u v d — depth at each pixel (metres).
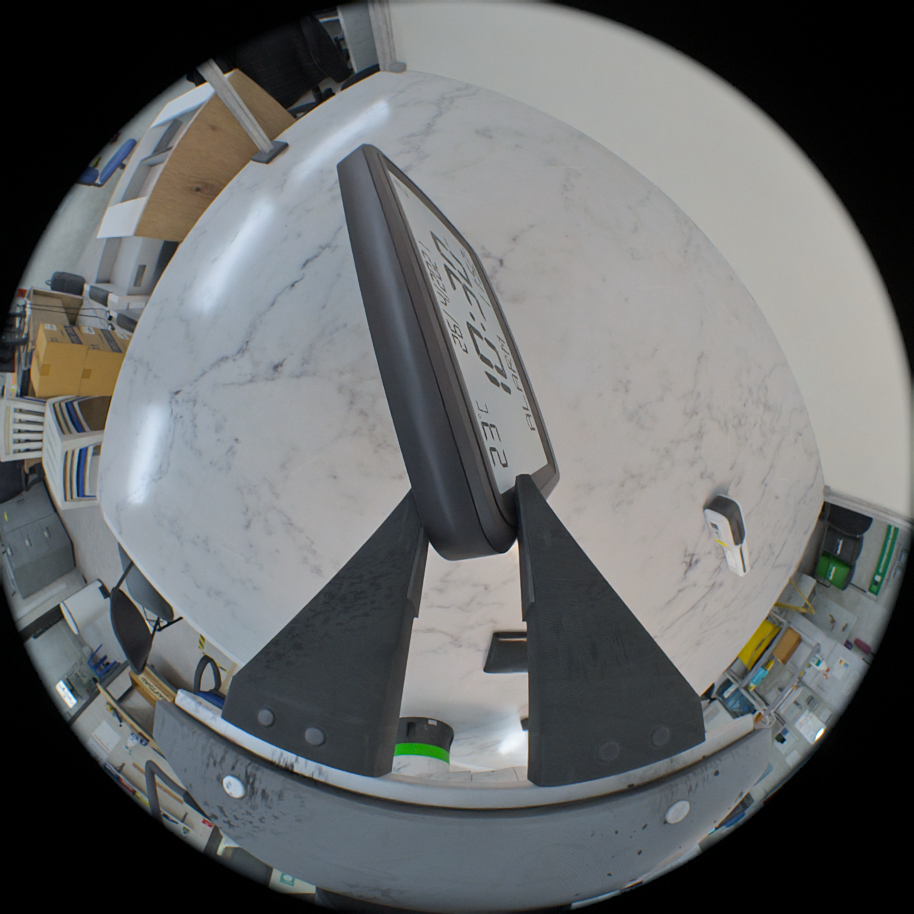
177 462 0.377
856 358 0.153
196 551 0.401
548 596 0.065
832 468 0.371
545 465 0.181
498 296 0.358
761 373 0.379
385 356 0.088
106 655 1.429
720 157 0.152
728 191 0.202
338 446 0.382
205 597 0.416
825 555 1.201
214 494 0.387
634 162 0.299
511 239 0.345
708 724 1.413
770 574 0.459
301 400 0.371
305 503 0.392
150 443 0.369
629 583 0.428
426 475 0.085
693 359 0.374
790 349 0.342
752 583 0.456
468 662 0.441
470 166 0.321
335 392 0.371
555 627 0.058
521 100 0.280
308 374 0.367
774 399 0.387
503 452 0.114
